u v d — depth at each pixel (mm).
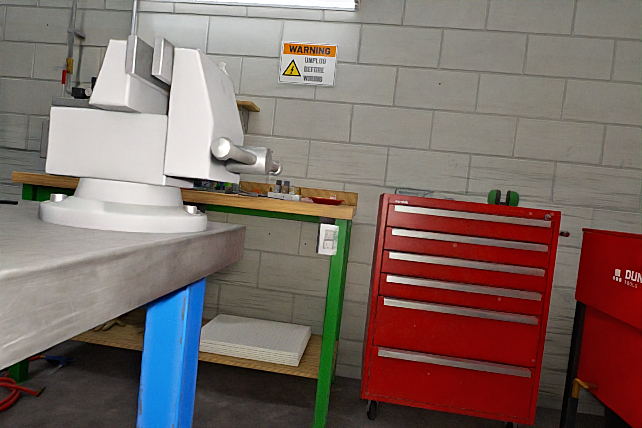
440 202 1611
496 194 1750
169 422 465
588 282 1575
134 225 340
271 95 2148
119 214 335
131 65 335
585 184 1977
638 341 1305
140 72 345
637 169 1952
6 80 2329
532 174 2005
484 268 1566
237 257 491
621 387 1361
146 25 2220
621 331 1394
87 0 2257
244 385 1939
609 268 1452
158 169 367
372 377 1662
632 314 1304
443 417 1834
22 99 2320
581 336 1630
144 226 344
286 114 2143
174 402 464
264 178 2165
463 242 1572
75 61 2275
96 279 230
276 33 2136
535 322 1549
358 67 2091
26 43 2313
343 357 2141
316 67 2111
